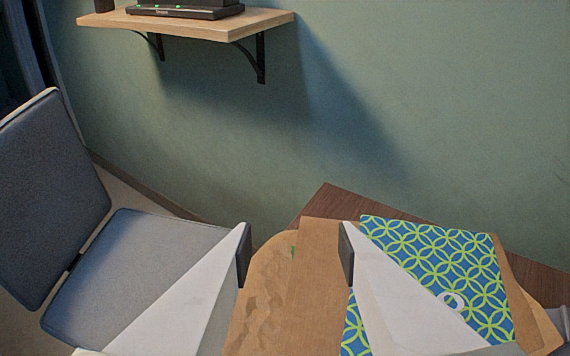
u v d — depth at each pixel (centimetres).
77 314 62.4
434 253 48.2
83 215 77.6
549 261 63.6
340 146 79.2
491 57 50.2
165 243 81.9
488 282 43.3
